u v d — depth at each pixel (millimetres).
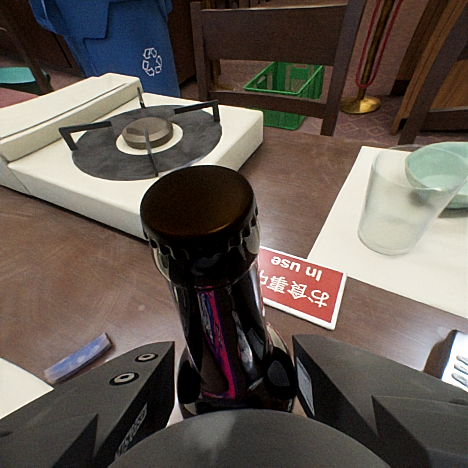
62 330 294
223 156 393
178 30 2441
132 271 338
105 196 341
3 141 399
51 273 348
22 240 392
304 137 519
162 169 366
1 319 312
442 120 688
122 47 1725
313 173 441
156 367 97
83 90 515
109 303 311
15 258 370
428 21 1946
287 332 270
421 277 299
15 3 2909
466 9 596
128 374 91
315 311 276
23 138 413
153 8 1742
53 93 509
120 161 390
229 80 2813
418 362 246
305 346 110
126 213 332
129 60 1773
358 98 2130
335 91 740
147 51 1793
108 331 288
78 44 1742
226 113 472
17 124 429
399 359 248
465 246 322
